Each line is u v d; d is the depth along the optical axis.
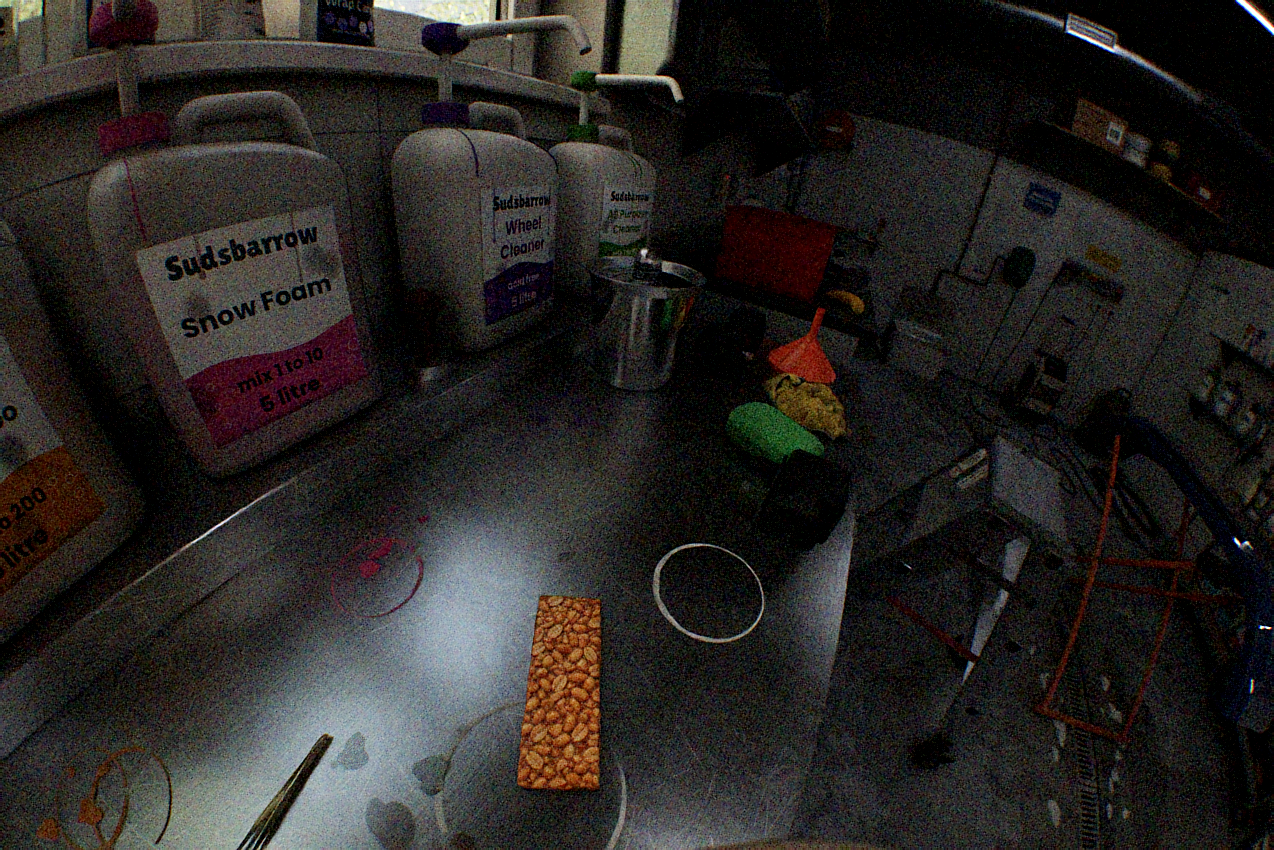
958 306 2.903
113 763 0.108
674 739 0.198
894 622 1.167
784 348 0.618
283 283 0.234
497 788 0.168
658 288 0.406
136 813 0.094
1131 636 0.964
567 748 0.179
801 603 0.278
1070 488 1.871
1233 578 0.345
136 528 0.193
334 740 0.170
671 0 0.514
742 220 0.949
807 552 0.319
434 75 0.363
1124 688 0.789
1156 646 0.673
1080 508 1.706
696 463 0.406
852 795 0.737
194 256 0.176
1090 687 0.840
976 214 2.480
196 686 0.168
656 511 0.348
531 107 0.536
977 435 2.302
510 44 0.568
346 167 0.359
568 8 0.571
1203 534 1.121
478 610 0.255
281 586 0.241
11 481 0.103
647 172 0.596
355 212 0.393
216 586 0.224
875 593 0.826
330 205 0.240
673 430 0.450
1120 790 0.502
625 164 0.550
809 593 0.285
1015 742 0.763
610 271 0.463
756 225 0.939
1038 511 0.586
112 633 0.153
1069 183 1.898
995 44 1.717
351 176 0.369
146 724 0.136
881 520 1.135
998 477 0.670
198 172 0.159
